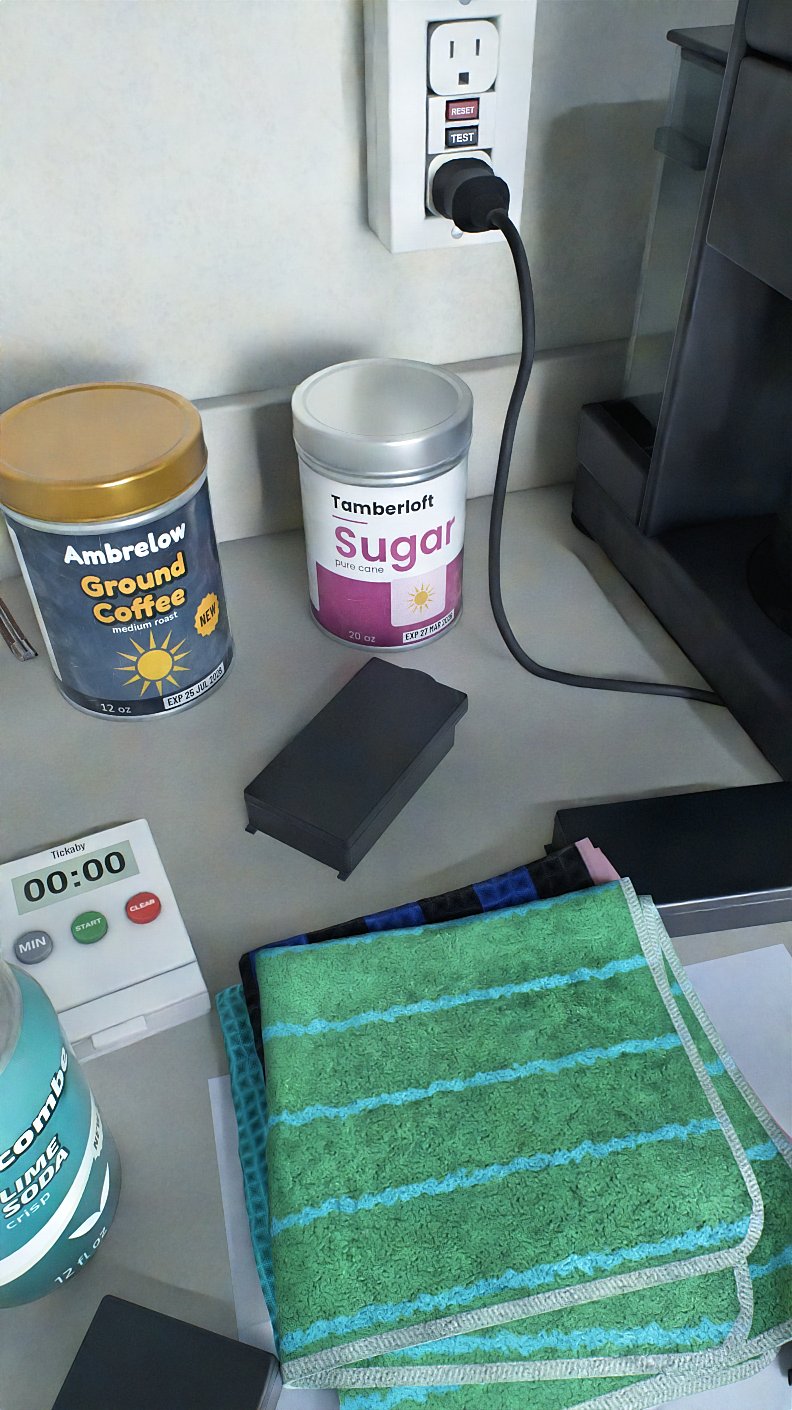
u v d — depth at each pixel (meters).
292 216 0.536
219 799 0.478
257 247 0.541
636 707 0.520
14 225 0.502
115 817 0.470
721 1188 0.319
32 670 0.547
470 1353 0.292
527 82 0.483
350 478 0.483
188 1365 0.289
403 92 0.471
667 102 0.553
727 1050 0.361
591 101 0.541
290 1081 0.340
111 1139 0.331
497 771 0.489
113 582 0.457
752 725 0.483
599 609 0.580
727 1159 0.326
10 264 0.513
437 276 0.580
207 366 0.576
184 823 0.467
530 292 0.453
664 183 0.582
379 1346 0.288
